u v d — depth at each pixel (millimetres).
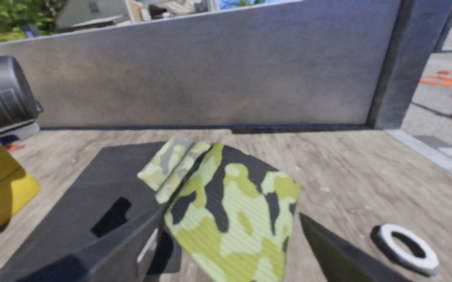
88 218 187
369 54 236
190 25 255
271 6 227
